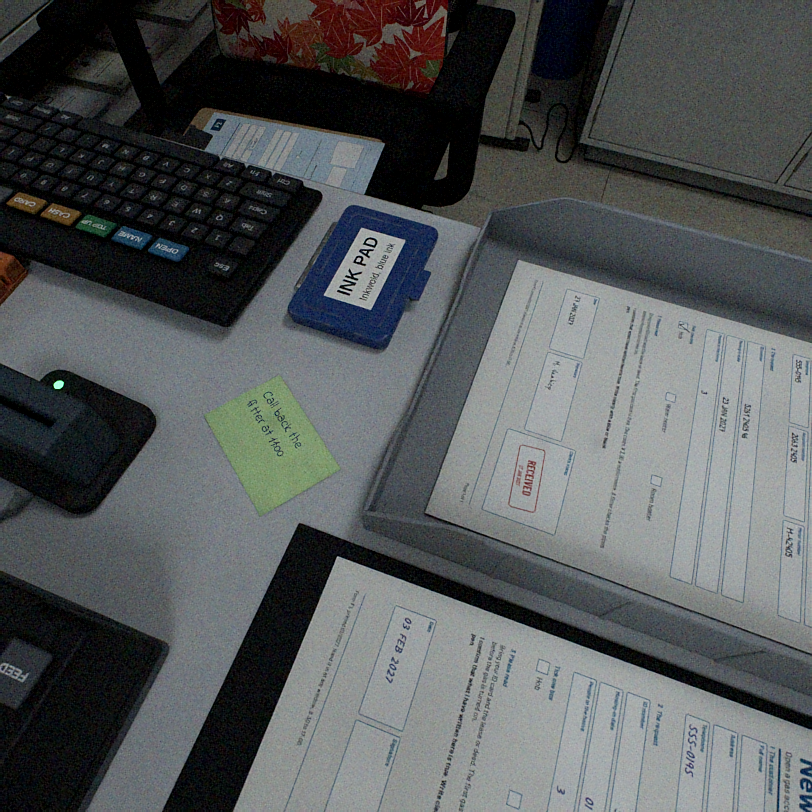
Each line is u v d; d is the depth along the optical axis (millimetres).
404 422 349
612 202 1564
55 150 464
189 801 276
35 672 213
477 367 391
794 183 1445
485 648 309
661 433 365
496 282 426
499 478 350
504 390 379
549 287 421
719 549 331
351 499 351
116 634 246
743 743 289
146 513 346
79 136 478
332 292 408
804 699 302
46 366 394
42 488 338
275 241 427
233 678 301
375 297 406
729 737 290
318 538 337
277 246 425
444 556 328
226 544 337
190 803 275
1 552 334
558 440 362
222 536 340
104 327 410
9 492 351
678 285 421
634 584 321
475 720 293
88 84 1185
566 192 1580
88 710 243
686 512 341
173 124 960
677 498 345
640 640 315
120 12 889
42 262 414
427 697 297
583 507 341
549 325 404
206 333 408
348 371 395
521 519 338
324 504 350
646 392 380
